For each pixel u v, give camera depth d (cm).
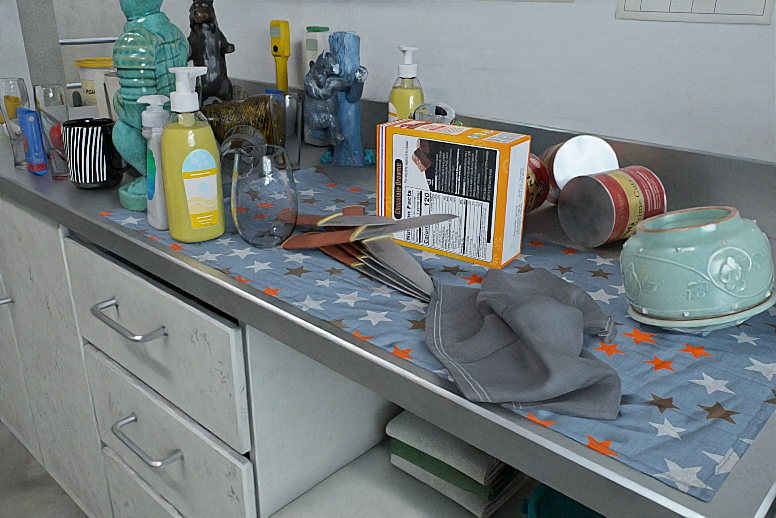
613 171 86.7
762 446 49.4
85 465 136.2
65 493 168.1
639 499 45.3
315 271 78.4
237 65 164.2
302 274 77.5
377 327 65.8
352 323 66.5
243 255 82.9
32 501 165.4
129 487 121.4
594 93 104.3
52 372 134.2
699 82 93.5
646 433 50.5
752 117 90.2
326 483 100.8
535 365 56.1
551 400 53.7
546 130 109.7
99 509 137.9
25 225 121.1
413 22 124.3
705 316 59.4
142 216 96.0
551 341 57.7
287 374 89.7
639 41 97.5
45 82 296.6
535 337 56.1
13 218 124.6
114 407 115.4
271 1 149.4
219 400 87.7
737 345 63.1
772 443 49.7
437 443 95.4
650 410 53.3
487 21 113.7
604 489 47.0
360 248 78.8
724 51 90.3
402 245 86.5
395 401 60.1
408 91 114.9
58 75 299.8
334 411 99.2
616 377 53.5
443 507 96.4
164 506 112.4
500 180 75.5
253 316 72.7
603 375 53.6
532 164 93.8
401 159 82.3
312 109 119.8
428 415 57.6
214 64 142.7
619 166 102.9
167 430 102.3
